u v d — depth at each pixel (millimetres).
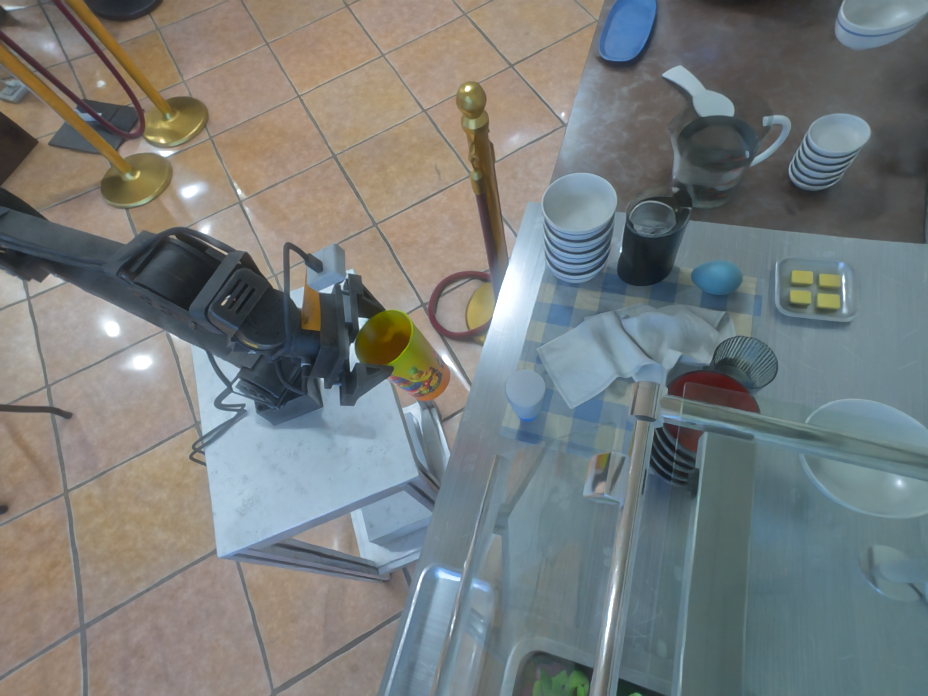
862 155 1130
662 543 821
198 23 3017
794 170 1089
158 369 2117
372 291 2135
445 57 2647
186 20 3040
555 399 937
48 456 2022
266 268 2256
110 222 2483
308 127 2576
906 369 882
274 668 1619
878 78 1204
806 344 919
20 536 1908
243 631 1673
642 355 896
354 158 2452
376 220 2285
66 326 2265
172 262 559
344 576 1380
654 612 786
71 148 2704
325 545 1744
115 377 2128
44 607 1797
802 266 975
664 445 704
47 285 2371
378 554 1563
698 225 1046
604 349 941
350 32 2824
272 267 2254
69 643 1740
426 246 2192
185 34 2992
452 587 835
